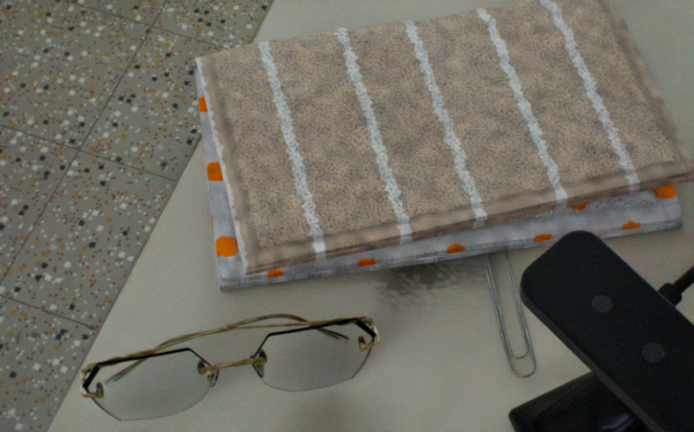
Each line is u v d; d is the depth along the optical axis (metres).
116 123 1.771
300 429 0.560
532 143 0.628
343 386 0.572
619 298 0.424
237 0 1.902
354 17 0.695
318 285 0.600
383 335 0.586
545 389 0.572
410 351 0.582
